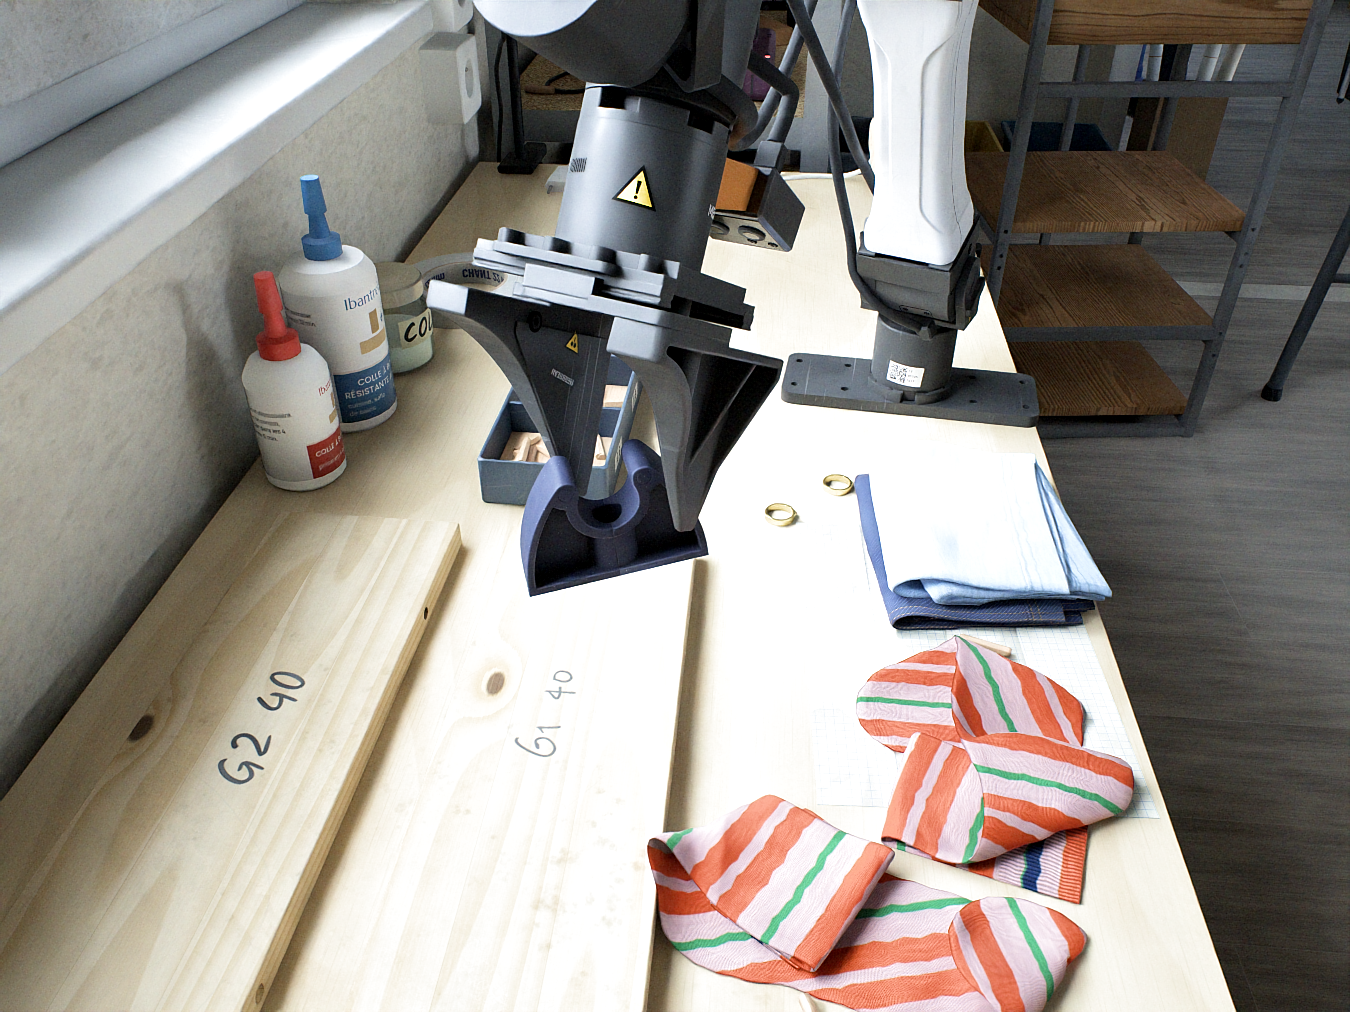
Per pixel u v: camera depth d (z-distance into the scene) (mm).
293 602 643
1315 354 2664
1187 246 3226
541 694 582
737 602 671
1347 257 3161
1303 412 2435
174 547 725
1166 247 3220
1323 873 1447
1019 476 737
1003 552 667
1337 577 1957
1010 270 2444
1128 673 1755
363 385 811
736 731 584
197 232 731
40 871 490
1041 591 643
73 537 616
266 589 652
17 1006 438
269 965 461
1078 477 2219
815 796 549
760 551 713
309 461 751
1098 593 656
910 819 528
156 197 630
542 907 476
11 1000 440
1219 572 1968
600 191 387
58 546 604
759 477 784
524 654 607
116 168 666
